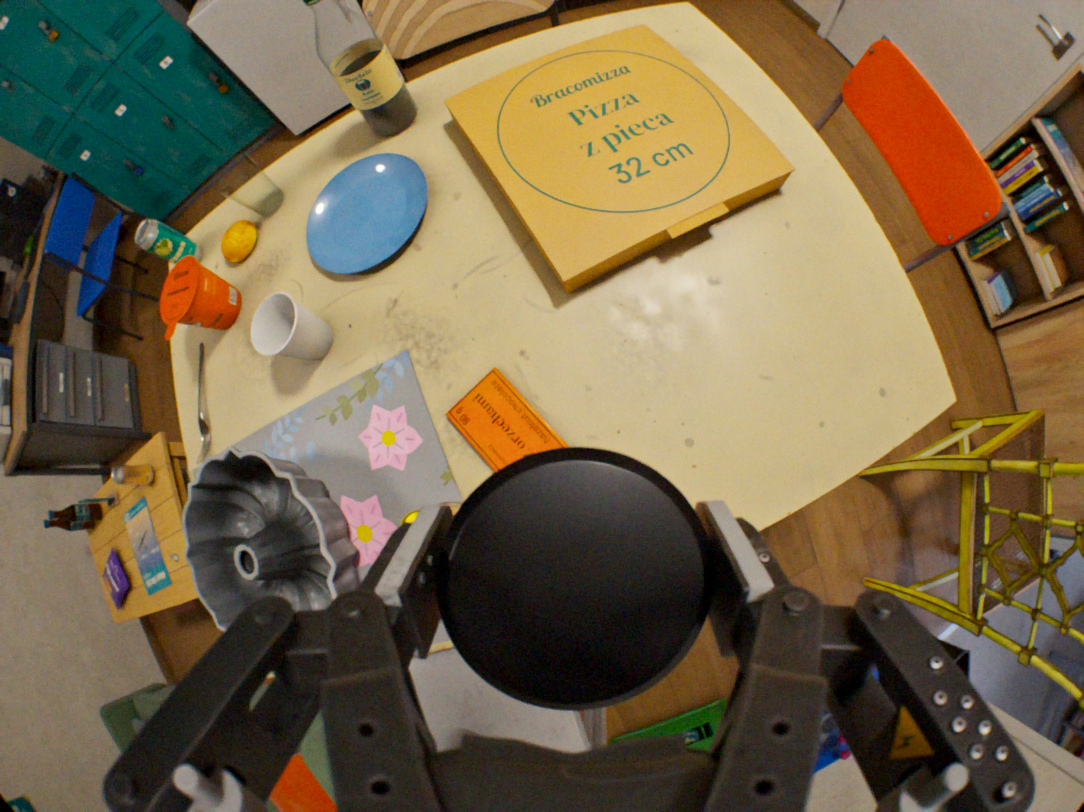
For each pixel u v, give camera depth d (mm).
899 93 432
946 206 456
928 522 995
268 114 1328
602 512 89
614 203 416
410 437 456
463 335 464
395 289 481
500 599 85
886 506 1030
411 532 93
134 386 1424
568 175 426
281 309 433
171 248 469
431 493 447
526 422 434
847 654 53
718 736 51
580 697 79
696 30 483
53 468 1019
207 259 538
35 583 702
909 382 395
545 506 89
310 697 62
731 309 433
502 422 437
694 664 1055
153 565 839
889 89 447
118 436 1184
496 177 436
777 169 400
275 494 461
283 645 58
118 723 697
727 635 74
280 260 512
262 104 1279
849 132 1170
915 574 980
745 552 79
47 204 833
